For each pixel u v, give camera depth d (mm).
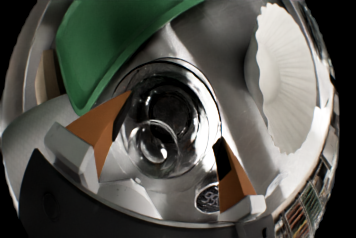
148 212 197
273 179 172
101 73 159
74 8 115
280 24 55
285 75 106
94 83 165
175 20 129
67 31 139
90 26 137
